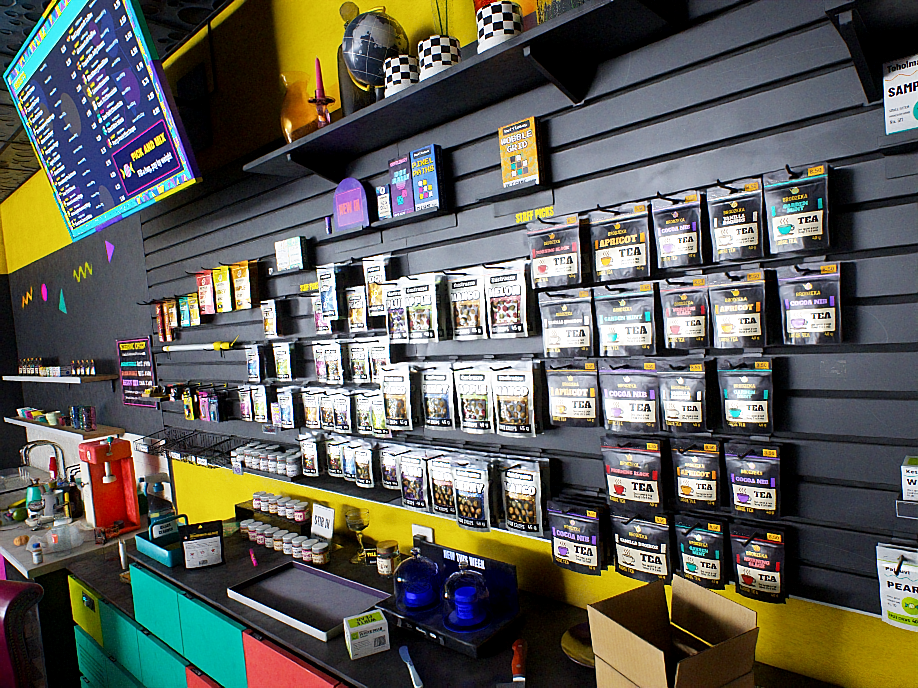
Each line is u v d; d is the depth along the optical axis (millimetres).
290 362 2049
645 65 1159
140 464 3224
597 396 1244
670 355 1183
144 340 3009
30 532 3062
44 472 4554
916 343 920
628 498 1174
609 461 1203
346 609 1485
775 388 1029
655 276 1202
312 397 1940
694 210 1072
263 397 2166
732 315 1010
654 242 1156
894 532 965
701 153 1105
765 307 1003
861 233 952
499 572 1362
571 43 1130
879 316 946
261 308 2104
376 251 1743
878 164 929
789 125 1019
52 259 3978
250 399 2218
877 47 891
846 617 1035
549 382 1321
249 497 2449
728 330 1016
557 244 1235
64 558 2636
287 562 1773
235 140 2255
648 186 1178
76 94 2121
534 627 1332
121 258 3146
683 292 1101
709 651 835
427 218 1580
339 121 1484
